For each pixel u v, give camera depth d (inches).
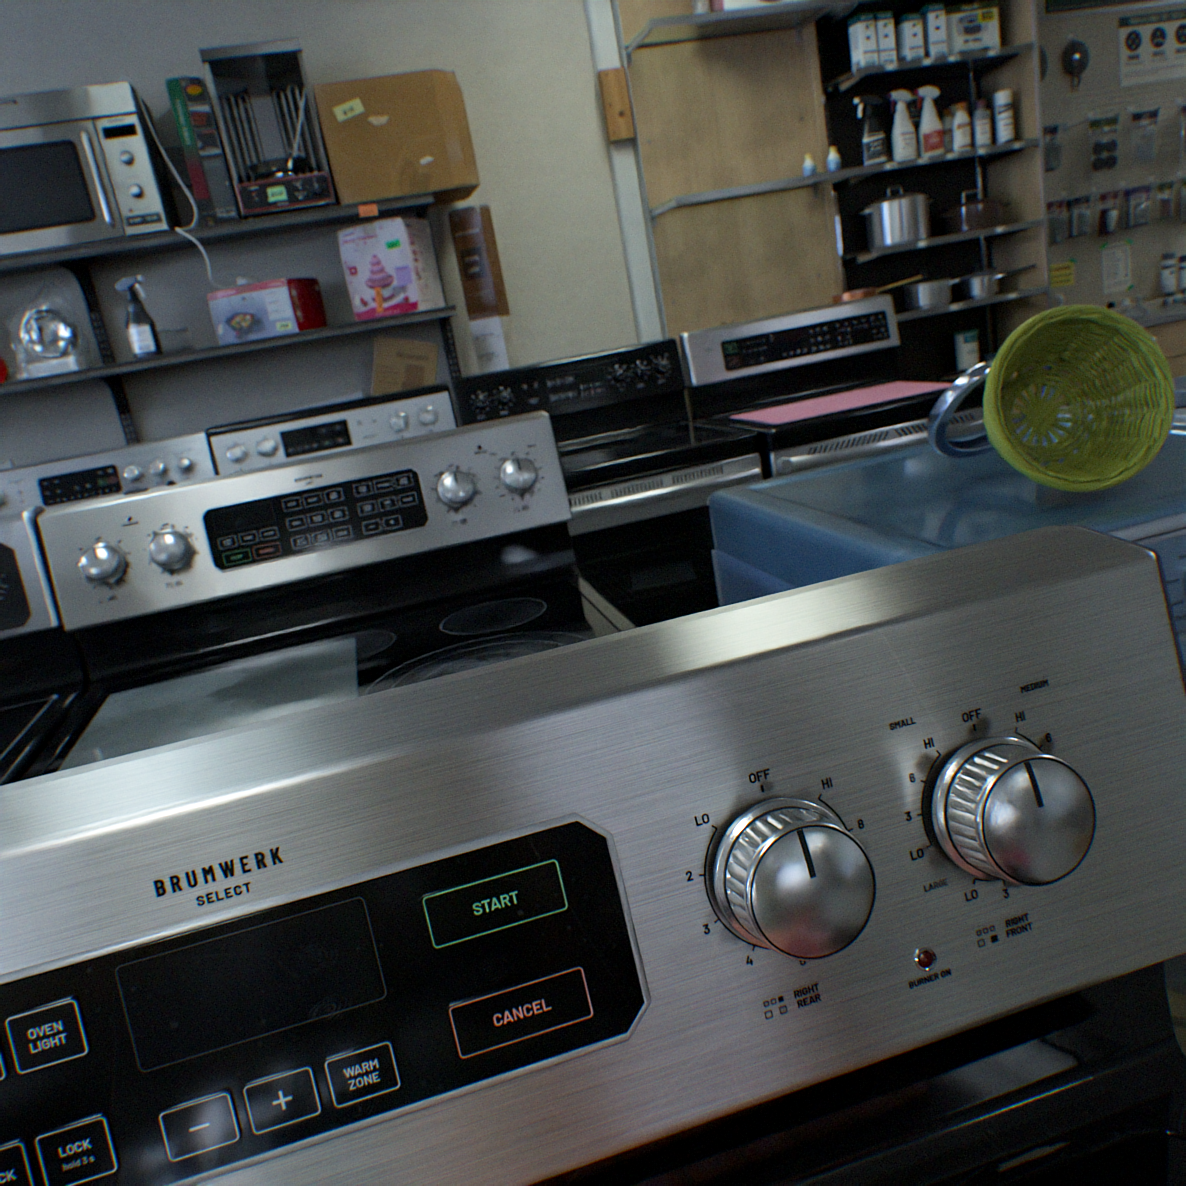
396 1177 14.01
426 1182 14.09
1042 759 14.75
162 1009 13.40
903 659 15.66
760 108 153.27
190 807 13.60
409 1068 14.01
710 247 155.98
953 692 15.82
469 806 14.31
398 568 61.56
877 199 162.31
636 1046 14.71
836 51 155.46
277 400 148.90
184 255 141.65
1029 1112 18.15
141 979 13.36
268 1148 13.63
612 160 151.92
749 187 143.38
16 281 137.20
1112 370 50.40
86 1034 13.18
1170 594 44.54
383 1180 13.97
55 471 117.44
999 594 16.04
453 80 129.84
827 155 155.65
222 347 129.49
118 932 13.37
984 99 156.74
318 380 149.73
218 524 57.76
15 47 131.43
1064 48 166.76
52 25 131.92
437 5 142.81
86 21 132.76
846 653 15.48
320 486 58.88
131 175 123.10
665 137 150.66
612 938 14.61
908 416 113.06
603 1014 14.56
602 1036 14.55
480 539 60.71
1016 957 15.93
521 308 154.86
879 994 15.47
